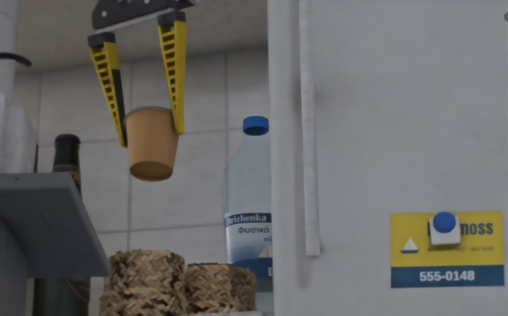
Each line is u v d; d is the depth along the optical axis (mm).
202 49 1953
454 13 1218
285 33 1245
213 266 1361
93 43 1387
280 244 1166
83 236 975
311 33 1194
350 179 1176
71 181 884
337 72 1219
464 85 1188
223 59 1959
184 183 1895
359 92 1206
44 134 1971
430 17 1221
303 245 1161
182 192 1890
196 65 1965
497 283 1112
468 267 1123
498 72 1187
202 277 1359
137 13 1355
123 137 1371
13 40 1036
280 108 1216
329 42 1232
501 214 1135
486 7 1214
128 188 1909
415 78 1201
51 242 987
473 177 1154
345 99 1207
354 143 1188
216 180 1887
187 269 1373
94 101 1976
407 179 1165
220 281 1356
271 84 1231
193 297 1356
